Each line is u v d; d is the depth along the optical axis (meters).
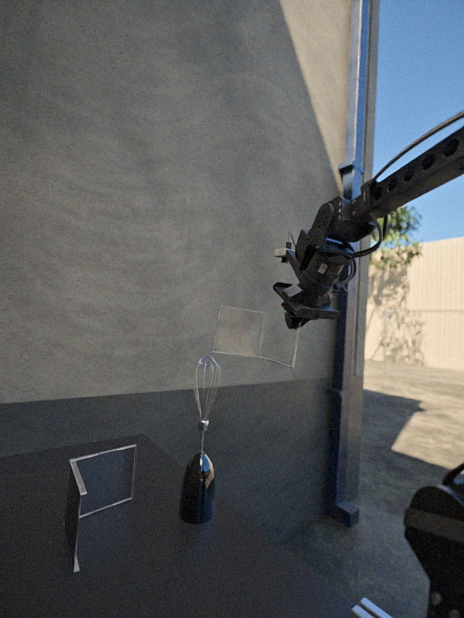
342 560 1.577
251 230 1.549
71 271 1.023
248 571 0.431
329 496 1.900
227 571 0.428
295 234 1.769
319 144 1.923
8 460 0.699
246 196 1.527
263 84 1.606
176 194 1.277
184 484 0.542
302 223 1.811
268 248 1.626
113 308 1.112
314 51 1.893
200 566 0.433
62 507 0.543
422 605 1.325
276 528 1.661
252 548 0.477
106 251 1.096
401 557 1.627
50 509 0.535
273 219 1.652
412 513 0.276
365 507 2.087
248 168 1.537
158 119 1.225
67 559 0.427
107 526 0.502
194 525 0.522
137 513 0.543
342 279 1.984
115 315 1.116
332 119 2.017
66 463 0.706
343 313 1.954
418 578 1.485
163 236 1.239
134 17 1.161
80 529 0.490
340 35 2.084
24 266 0.939
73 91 1.027
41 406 0.965
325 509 1.955
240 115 1.503
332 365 2.007
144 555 0.446
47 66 0.978
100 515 0.529
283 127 1.706
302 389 1.805
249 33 1.543
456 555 0.238
